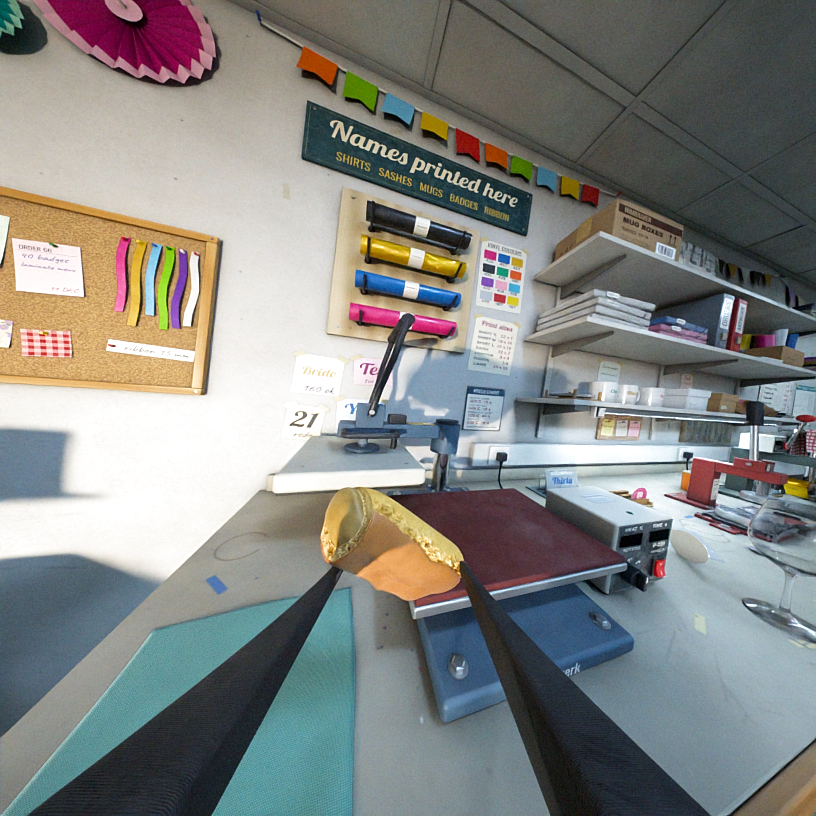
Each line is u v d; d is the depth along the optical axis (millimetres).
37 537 497
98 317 495
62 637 521
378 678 226
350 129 612
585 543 324
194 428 566
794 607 352
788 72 574
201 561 355
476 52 580
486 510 400
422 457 750
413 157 665
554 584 261
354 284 636
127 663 223
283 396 618
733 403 925
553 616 280
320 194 610
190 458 567
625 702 222
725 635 298
